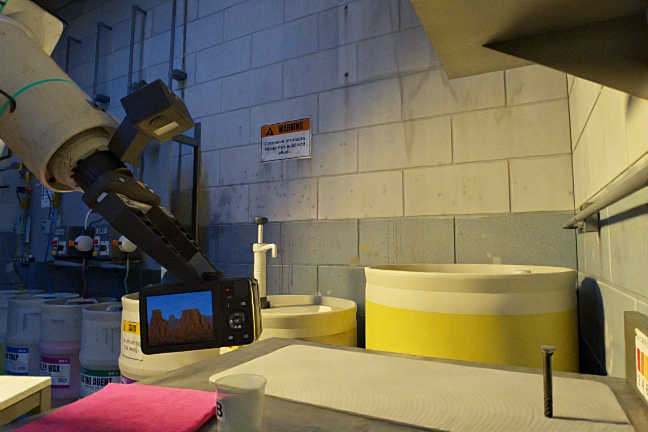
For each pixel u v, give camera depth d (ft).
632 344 1.710
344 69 5.906
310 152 6.065
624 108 2.028
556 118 4.536
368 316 3.664
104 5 9.039
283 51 6.466
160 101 1.258
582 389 1.683
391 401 1.586
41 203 8.166
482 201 4.864
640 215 1.832
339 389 1.725
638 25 1.545
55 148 1.206
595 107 2.850
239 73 6.900
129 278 7.885
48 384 2.808
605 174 2.613
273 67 6.539
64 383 6.166
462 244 4.939
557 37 1.684
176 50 7.709
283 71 6.452
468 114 5.013
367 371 1.980
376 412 1.478
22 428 1.291
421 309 3.066
